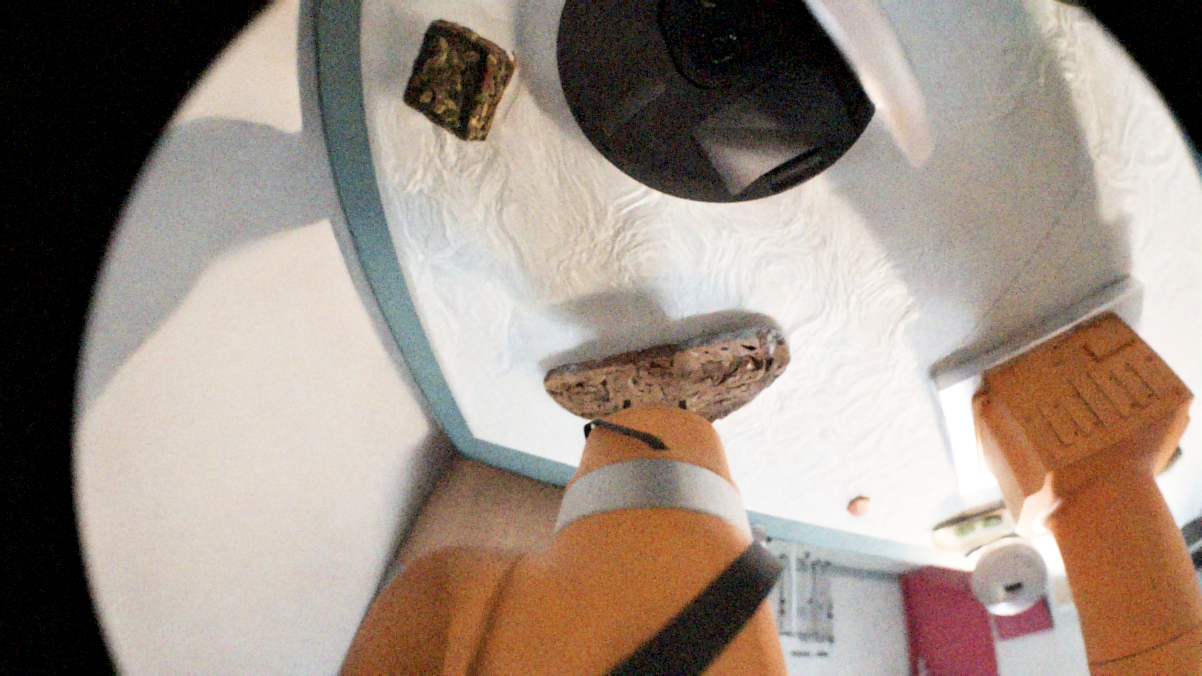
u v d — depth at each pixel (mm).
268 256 88
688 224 123
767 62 58
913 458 223
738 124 79
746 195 102
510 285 160
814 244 119
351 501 236
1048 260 78
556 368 209
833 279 130
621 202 118
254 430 115
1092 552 72
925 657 1890
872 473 250
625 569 66
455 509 383
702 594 63
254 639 98
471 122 74
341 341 187
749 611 62
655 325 173
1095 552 70
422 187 107
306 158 76
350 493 233
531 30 51
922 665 1876
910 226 98
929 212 90
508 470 384
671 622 56
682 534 75
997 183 66
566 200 118
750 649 57
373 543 275
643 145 90
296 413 155
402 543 332
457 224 127
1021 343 111
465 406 272
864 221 104
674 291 153
